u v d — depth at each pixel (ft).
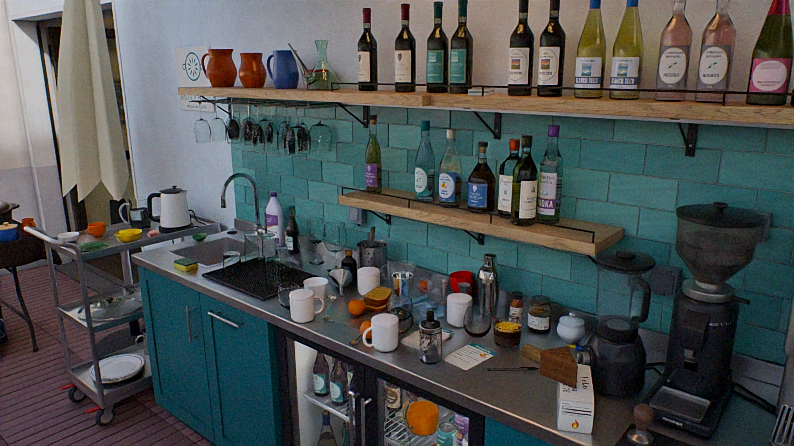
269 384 7.227
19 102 16.237
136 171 12.491
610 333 4.979
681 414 4.485
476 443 5.297
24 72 15.897
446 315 6.702
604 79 5.684
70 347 12.268
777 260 5.000
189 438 9.252
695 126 5.190
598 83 5.285
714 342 4.614
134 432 9.396
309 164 8.718
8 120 16.103
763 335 5.190
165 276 8.308
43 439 9.201
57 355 11.924
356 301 6.678
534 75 6.150
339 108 8.071
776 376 5.157
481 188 6.290
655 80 5.382
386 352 5.839
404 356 5.756
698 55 5.108
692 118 4.529
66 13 10.166
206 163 10.624
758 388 5.134
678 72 4.801
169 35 10.563
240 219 10.194
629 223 5.776
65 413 9.905
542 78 5.599
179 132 11.017
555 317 6.500
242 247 9.571
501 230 5.882
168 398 9.331
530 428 4.693
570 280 6.341
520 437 4.863
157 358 9.287
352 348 5.939
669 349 4.923
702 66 4.679
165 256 8.832
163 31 10.668
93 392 9.458
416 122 7.248
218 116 10.072
